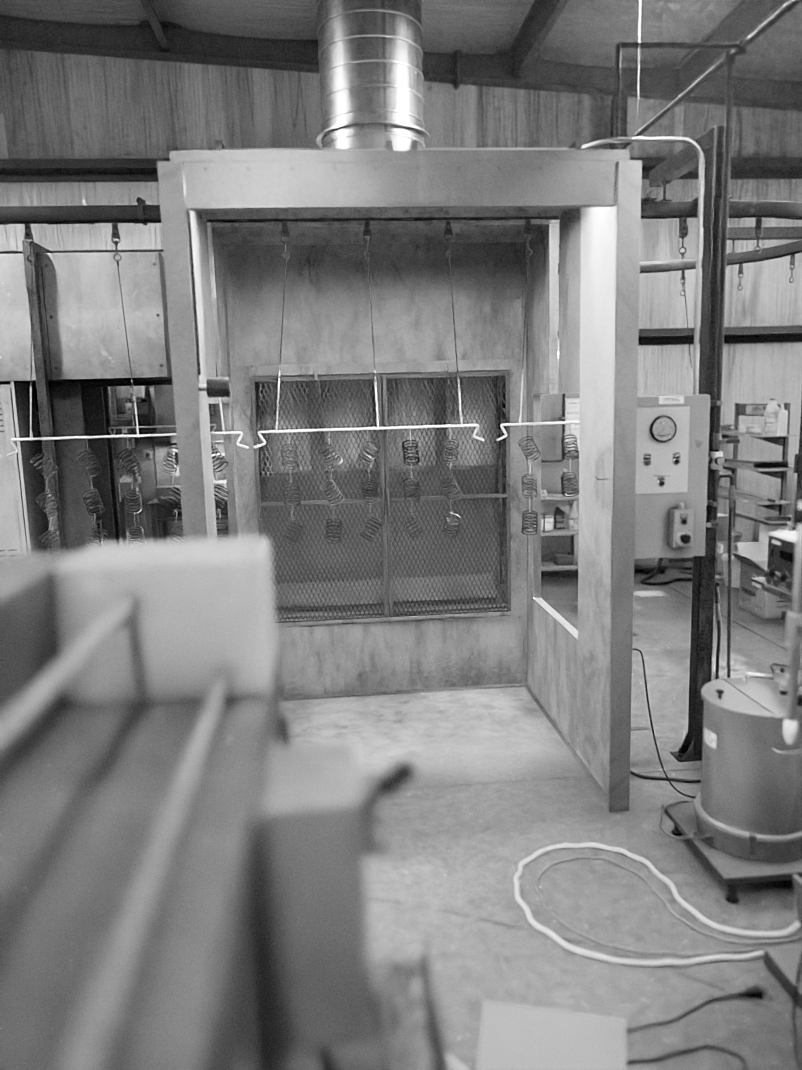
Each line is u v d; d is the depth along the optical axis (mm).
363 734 4270
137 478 7364
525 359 4629
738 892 2838
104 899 697
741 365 8091
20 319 4928
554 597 7064
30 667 1016
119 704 1155
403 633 4819
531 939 2623
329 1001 932
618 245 3041
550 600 6964
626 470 3182
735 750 2822
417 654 4848
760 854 2821
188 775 823
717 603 3787
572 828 3289
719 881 2905
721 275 3464
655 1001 2340
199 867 742
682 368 8041
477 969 2492
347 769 976
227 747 1000
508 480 4712
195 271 3342
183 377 2970
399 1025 1261
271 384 4508
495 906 2799
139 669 1150
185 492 3037
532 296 4445
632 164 2999
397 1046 1212
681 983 2408
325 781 947
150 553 1201
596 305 3428
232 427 4450
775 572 2953
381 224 3991
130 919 591
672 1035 2214
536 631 4663
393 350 4552
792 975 2357
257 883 874
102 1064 522
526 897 2844
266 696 1171
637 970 2468
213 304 3978
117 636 1139
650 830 3257
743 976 2430
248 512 4623
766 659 5284
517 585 4838
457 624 4841
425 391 4596
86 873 737
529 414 4613
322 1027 937
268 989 895
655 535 3316
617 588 3256
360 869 907
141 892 624
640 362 7991
